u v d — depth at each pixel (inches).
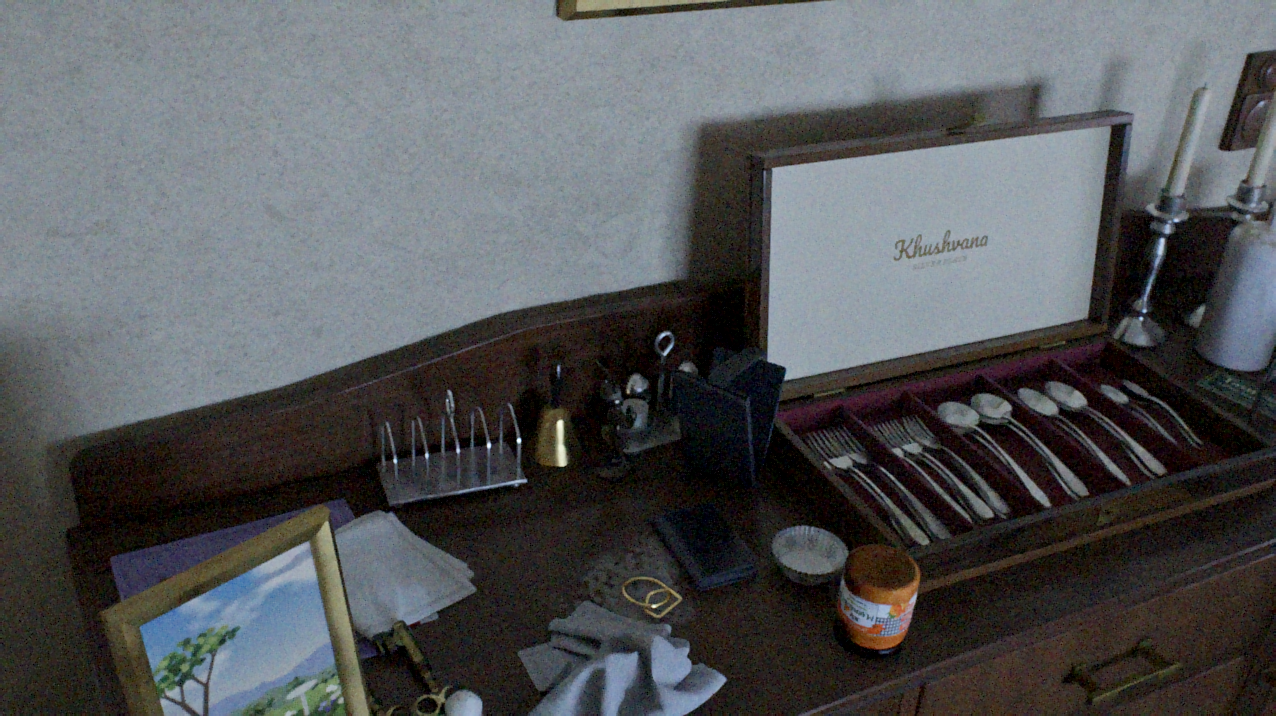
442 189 48.93
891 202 54.23
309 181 46.23
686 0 49.09
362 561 45.52
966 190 55.84
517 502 50.02
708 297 55.64
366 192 47.49
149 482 47.09
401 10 44.78
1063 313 60.98
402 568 45.52
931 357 57.31
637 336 54.80
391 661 42.07
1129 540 50.47
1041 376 60.01
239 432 47.86
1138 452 54.10
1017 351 63.43
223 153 44.24
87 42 40.47
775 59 53.36
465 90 47.40
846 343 55.66
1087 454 52.66
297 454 49.54
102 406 46.63
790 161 50.29
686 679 42.00
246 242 46.21
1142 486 50.33
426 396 51.10
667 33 50.30
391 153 47.21
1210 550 50.25
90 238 43.49
